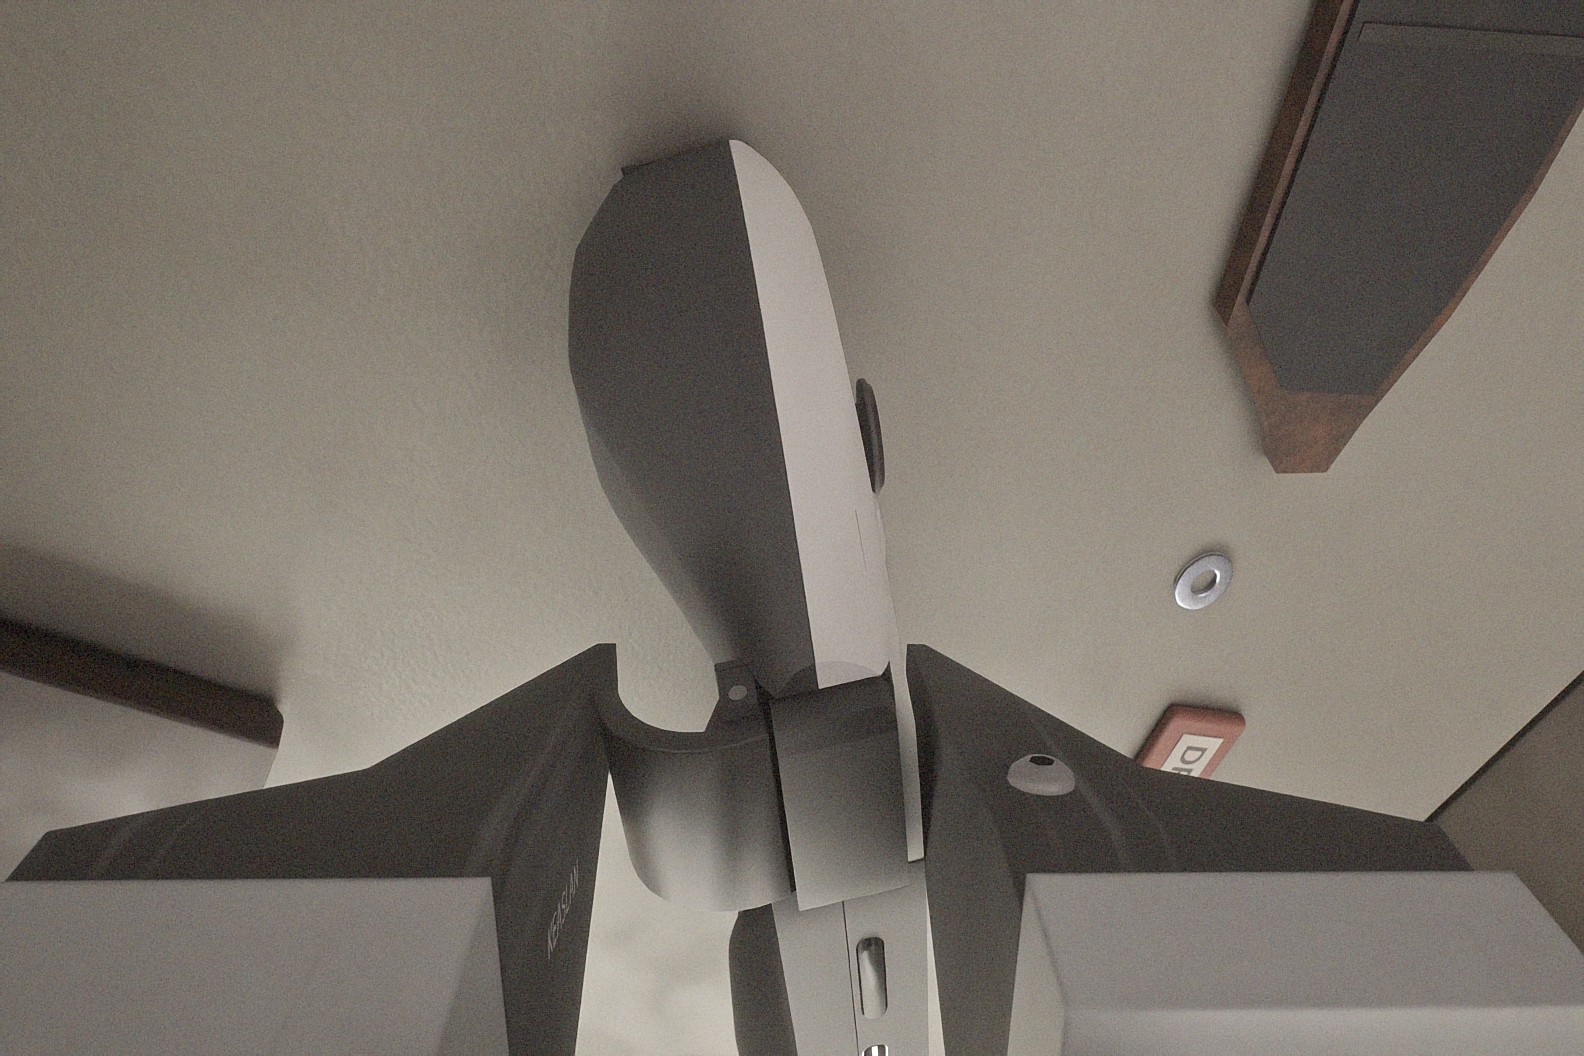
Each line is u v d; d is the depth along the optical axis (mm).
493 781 91
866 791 111
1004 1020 82
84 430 176
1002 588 235
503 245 169
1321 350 201
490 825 83
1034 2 161
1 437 174
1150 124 176
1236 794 91
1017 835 83
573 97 158
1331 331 198
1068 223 184
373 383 180
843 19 158
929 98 167
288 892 72
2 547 186
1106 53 168
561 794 99
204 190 157
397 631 212
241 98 150
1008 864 81
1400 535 247
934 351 195
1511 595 267
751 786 109
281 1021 64
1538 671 289
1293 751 291
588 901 115
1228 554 241
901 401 200
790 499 114
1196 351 205
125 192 155
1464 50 170
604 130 161
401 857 79
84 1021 63
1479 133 179
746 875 114
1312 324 197
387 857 79
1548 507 250
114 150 151
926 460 210
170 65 146
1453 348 216
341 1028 63
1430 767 308
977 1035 92
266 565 198
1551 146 183
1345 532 243
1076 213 183
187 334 169
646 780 111
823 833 113
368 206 162
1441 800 320
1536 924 73
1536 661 286
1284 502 234
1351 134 175
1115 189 182
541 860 90
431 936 69
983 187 178
